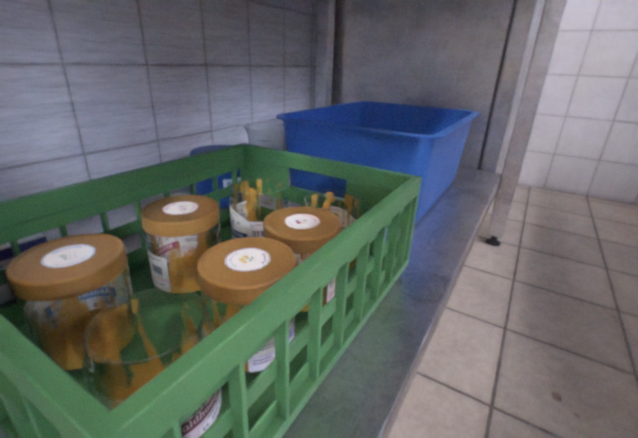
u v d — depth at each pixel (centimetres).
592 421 51.2
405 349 36.1
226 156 54.3
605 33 124.1
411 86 105.0
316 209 40.2
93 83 61.8
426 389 55.2
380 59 107.3
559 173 144.5
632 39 121.0
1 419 25.3
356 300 35.4
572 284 83.6
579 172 140.9
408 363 34.4
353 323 35.9
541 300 77.4
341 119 88.3
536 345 64.8
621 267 91.7
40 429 18.2
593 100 131.6
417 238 59.1
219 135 89.4
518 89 101.3
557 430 49.7
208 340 17.5
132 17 64.8
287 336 23.0
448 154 69.4
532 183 150.8
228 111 90.1
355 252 30.1
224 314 37.8
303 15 106.9
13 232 33.1
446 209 71.4
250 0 87.7
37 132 56.5
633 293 81.1
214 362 17.1
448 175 77.8
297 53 108.7
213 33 80.7
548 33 78.9
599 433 49.5
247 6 87.4
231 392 20.4
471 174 95.0
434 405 52.7
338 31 111.4
